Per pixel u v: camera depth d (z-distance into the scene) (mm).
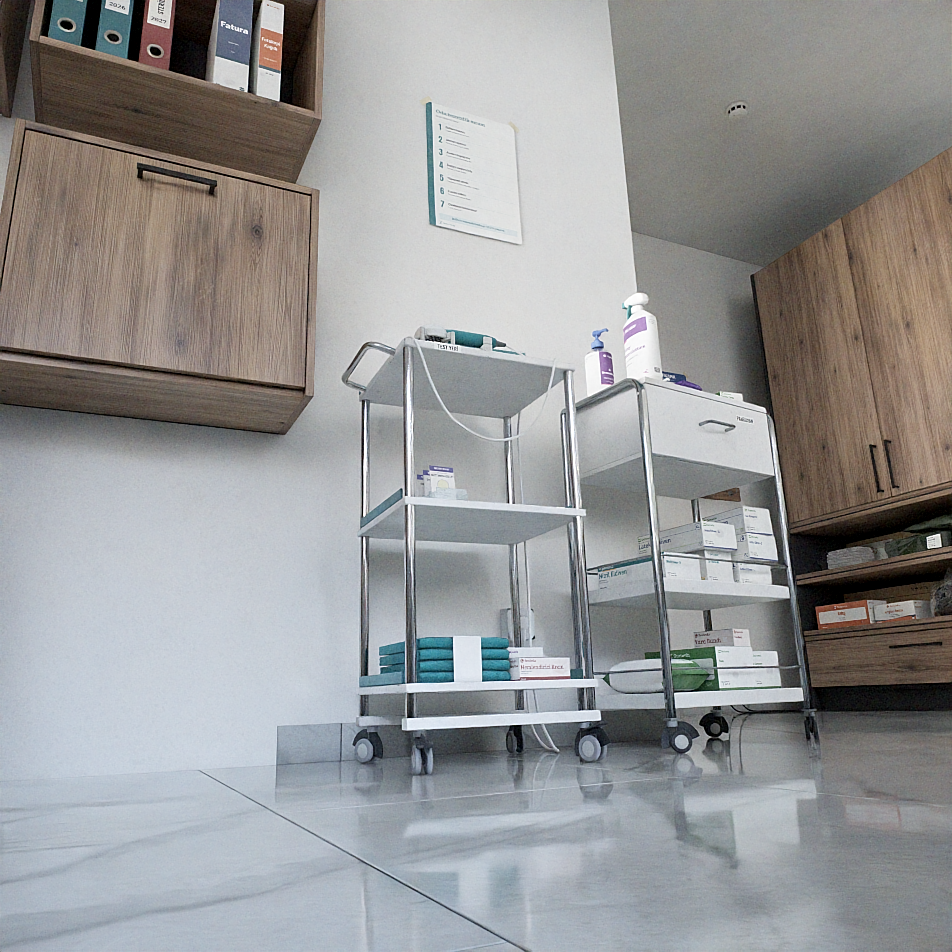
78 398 1612
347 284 2059
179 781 1373
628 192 4313
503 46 2535
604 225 2521
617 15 3169
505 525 1715
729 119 3726
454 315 2180
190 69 2012
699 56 3389
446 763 1584
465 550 2007
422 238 2200
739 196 4376
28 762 1489
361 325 2046
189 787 1270
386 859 658
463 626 1951
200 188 1655
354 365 1713
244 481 1809
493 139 2407
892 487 3623
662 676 1681
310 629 1787
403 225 2184
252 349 1612
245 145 1908
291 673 1743
